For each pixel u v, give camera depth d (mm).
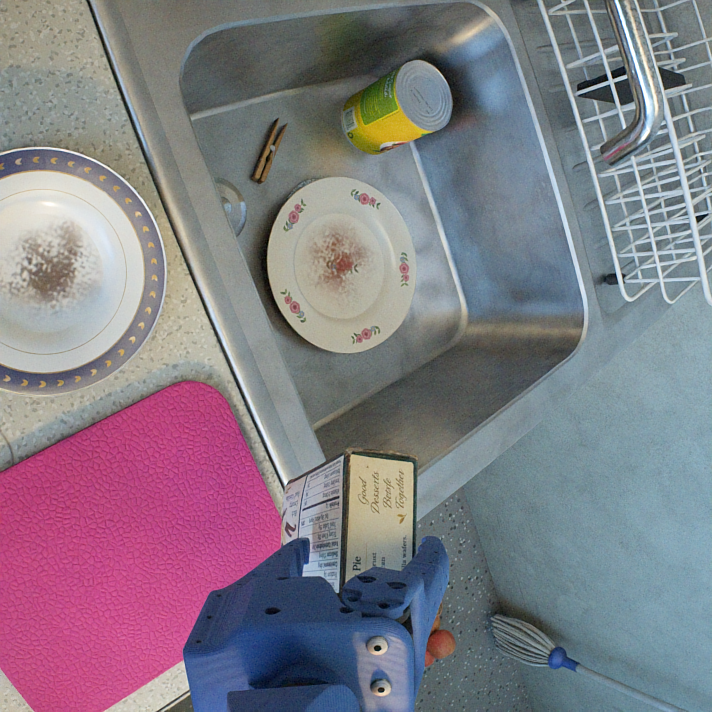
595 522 1310
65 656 312
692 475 1036
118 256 319
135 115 335
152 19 337
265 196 575
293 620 148
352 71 607
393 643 145
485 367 631
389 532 233
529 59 543
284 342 593
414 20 505
